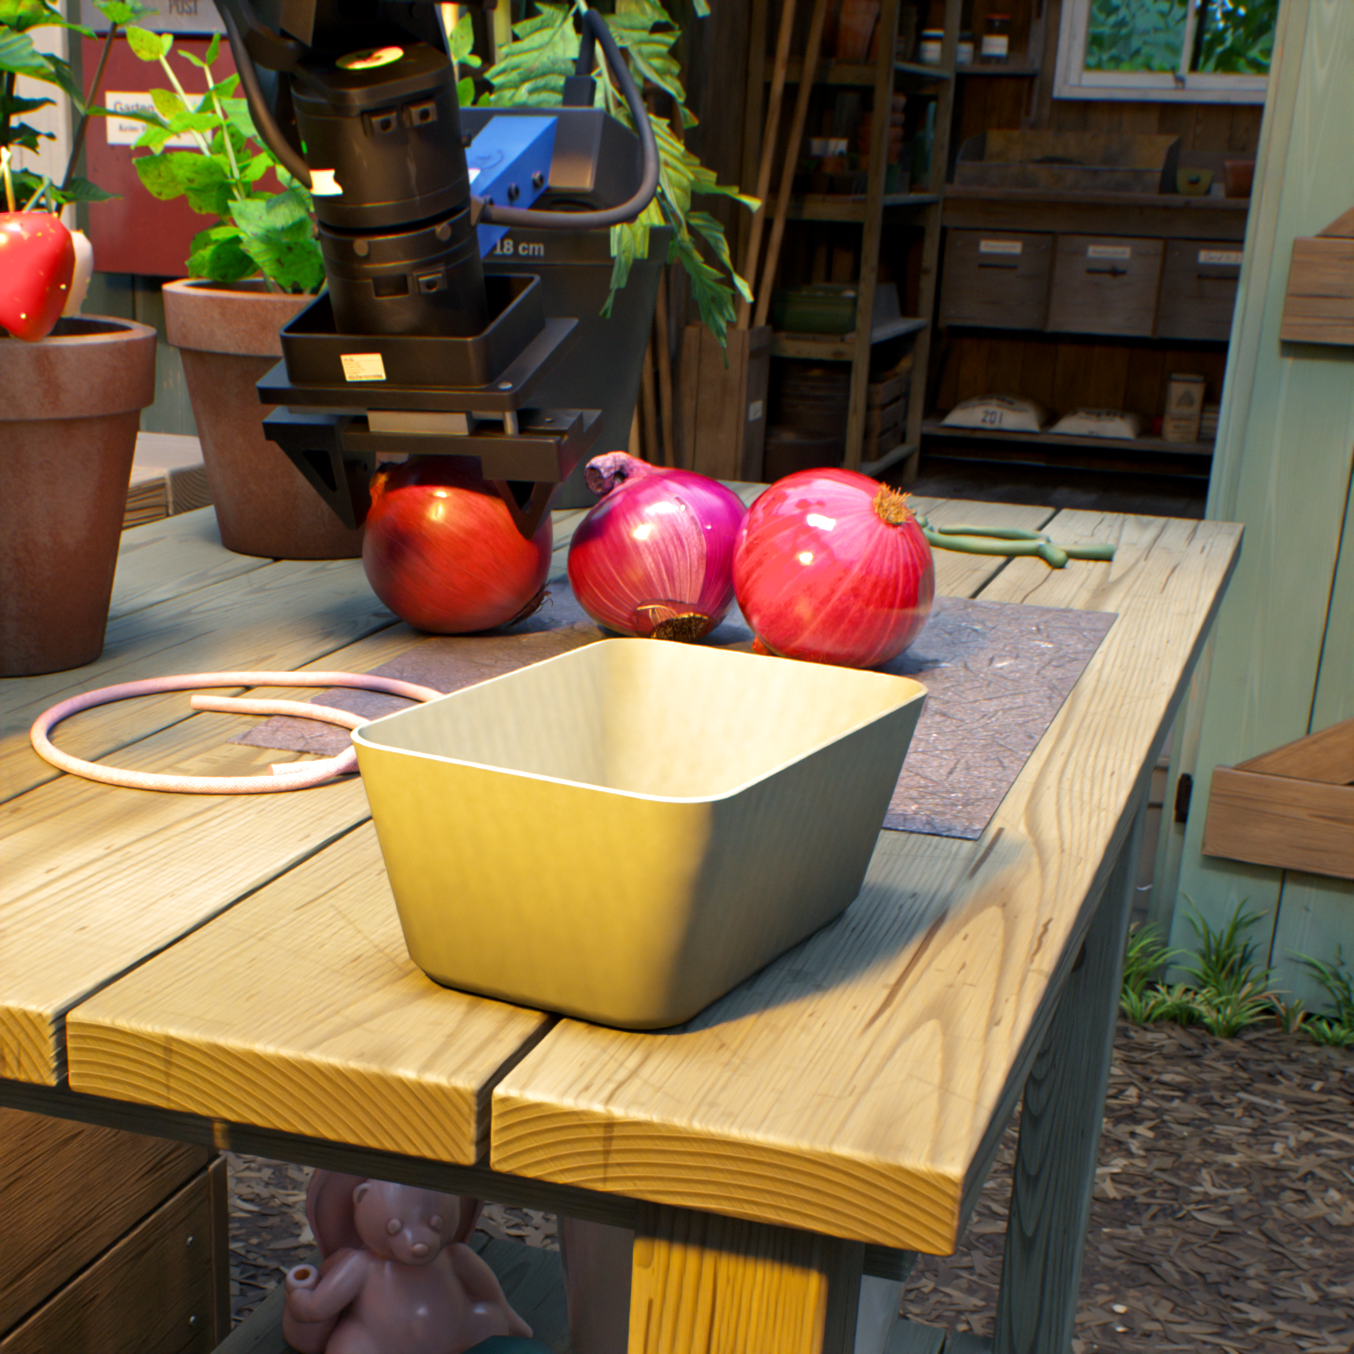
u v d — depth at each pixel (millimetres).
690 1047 488
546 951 490
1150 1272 2110
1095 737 760
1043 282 6778
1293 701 2603
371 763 490
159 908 564
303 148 767
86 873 588
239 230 1014
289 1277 1301
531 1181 545
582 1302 1155
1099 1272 2105
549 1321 1379
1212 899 2725
